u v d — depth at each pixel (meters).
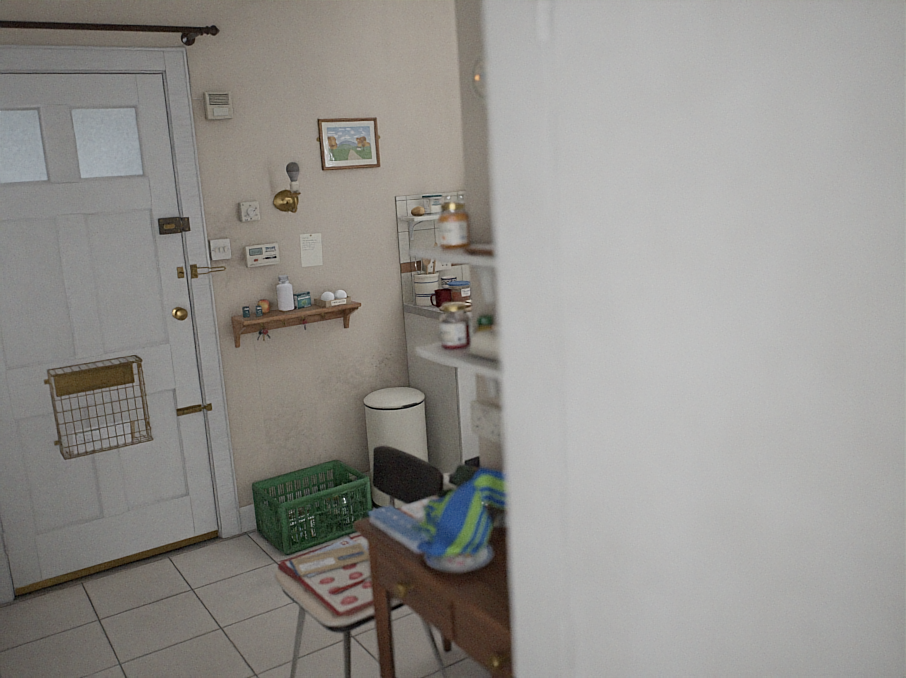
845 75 0.658
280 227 3.702
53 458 3.317
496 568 1.713
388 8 3.848
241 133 3.546
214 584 3.318
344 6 3.726
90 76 3.191
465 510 1.796
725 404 0.813
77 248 3.250
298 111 3.674
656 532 0.922
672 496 0.893
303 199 3.744
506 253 1.070
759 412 0.780
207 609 3.132
